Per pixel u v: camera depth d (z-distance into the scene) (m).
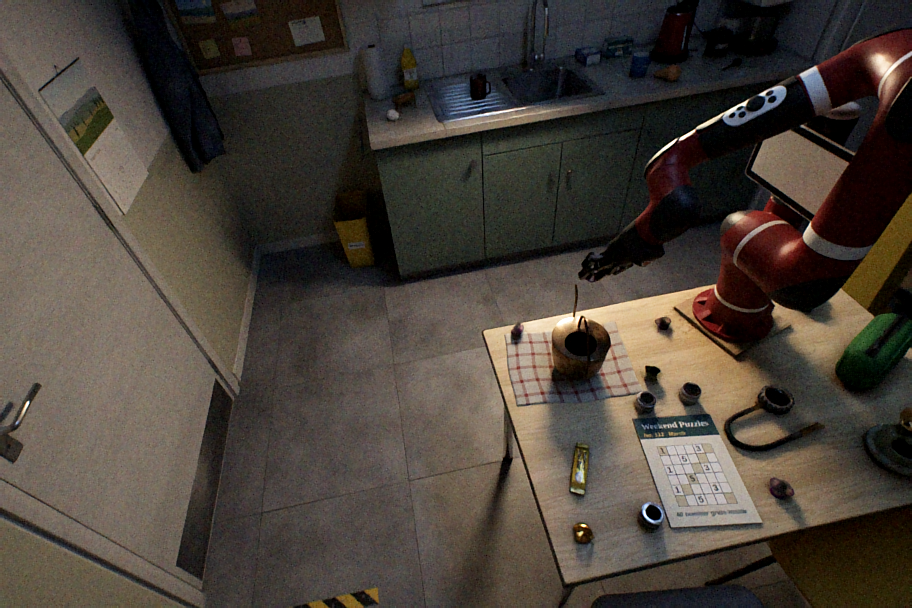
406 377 2.227
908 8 2.019
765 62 2.189
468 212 2.391
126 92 1.777
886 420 1.098
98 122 1.560
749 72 2.128
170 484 1.583
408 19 2.243
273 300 2.707
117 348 1.442
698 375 1.233
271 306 2.671
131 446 1.420
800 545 1.175
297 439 2.047
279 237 2.969
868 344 1.110
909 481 0.999
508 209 2.422
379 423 2.064
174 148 2.092
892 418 1.100
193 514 1.685
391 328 2.460
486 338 1.393
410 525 1.744
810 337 1.284
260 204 2.786
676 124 2.247
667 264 2.600
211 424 1.948
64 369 1.215
